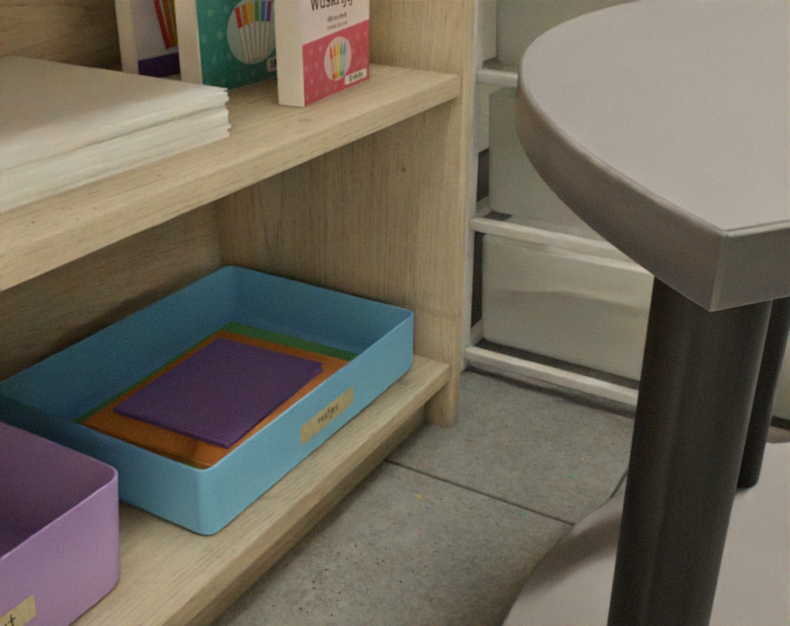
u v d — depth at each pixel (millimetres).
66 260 486
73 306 884
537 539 825
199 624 716
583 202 249
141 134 574
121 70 829
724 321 236
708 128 270
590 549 626
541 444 958
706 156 245
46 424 754
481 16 926
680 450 254
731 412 248
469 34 819
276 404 838
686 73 338
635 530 273
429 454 940
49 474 669
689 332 240
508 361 1052
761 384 650
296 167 956
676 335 243
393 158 894
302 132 652
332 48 736
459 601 755
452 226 889
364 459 894
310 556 802
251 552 704
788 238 202
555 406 1024
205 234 1025
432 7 818
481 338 1124
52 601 599
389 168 901
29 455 674
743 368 243
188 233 1001
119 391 892
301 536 822
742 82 326
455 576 782
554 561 615
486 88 1617
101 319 919
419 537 826
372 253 948
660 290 245
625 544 279
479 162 1631
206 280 992
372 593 763
